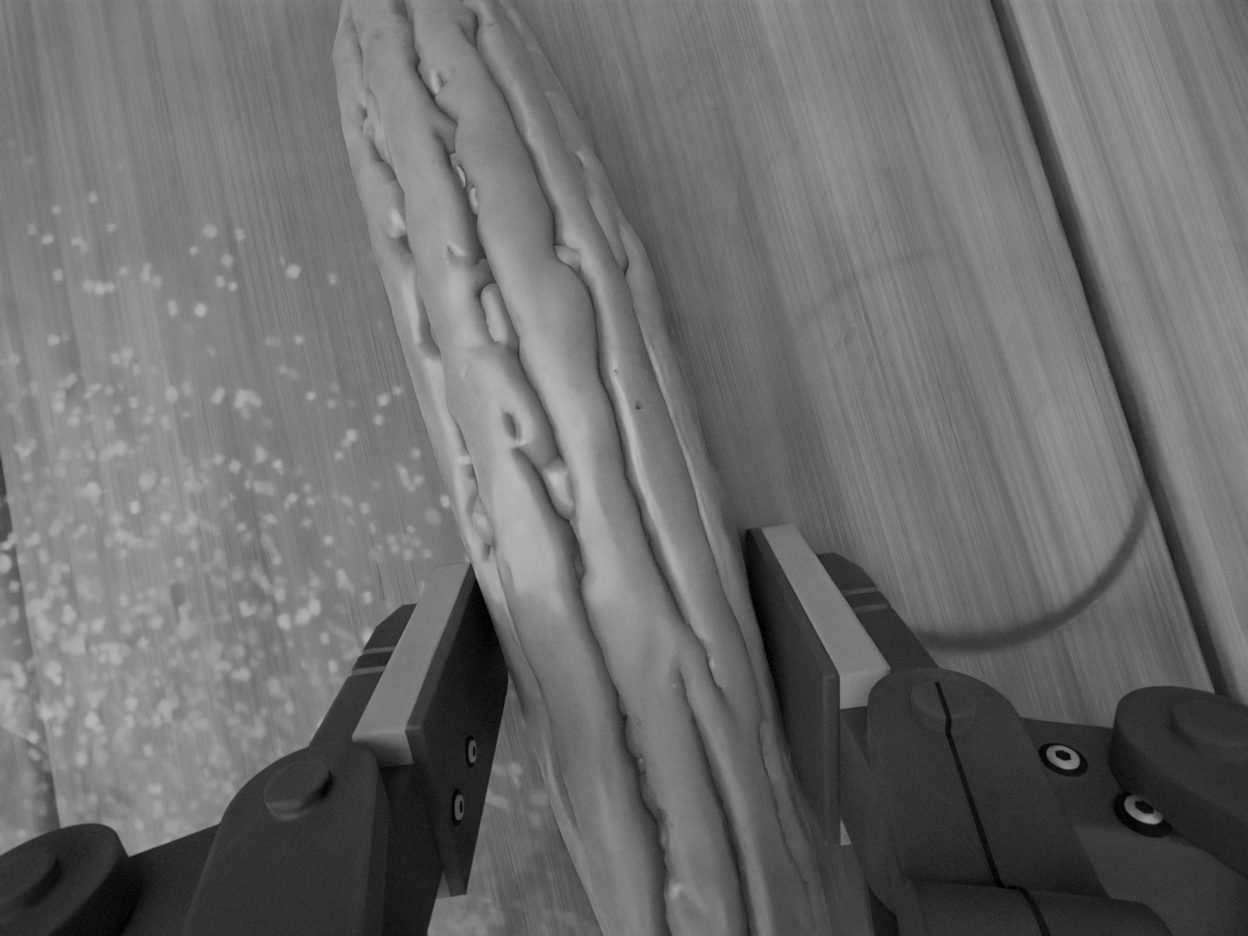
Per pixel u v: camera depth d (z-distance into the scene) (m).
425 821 0.065
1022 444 0.117
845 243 0.120
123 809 0.110
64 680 0.112
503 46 0.090
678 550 0.079
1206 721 0.050
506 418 0.078
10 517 0.117
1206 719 0.051
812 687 0.068
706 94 0.123
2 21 0.123
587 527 0.077
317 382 0.117
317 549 0.114
